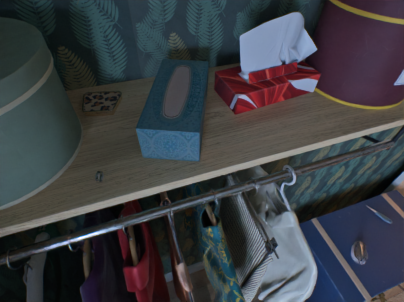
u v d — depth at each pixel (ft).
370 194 7.313
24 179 1.298
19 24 1.400
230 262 2.137
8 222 1.275
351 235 5.131
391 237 5.120
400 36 1.580
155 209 1.945
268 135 1.758
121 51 2.004
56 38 1.785
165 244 4.918
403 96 1.975
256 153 1.638
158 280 3.798
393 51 1.650
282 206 2.681
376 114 1.947
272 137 1.745
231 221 3.059
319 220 5.347
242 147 1.673
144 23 1.914
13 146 1.172
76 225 3.466
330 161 2.331
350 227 5.252
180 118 1.462
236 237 3.028
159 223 4.232
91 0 1.697
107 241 2.859
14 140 1.165
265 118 1.885
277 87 1.897
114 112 1.873
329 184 5.628
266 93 1.889
